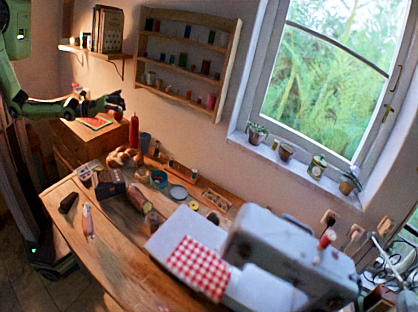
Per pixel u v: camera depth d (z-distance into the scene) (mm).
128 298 440
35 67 1176
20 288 685
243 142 860
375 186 633
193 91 870
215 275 505
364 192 714
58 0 1091
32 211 771
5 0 266
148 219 632
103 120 1031
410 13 376
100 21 724
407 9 385
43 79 1312
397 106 546
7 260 747
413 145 468
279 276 386
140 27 784
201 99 820
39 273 840
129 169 884
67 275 909
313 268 342
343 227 749
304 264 348
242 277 519
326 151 815
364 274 804
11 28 336
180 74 866
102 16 711
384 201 605
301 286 364
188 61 822
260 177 874
